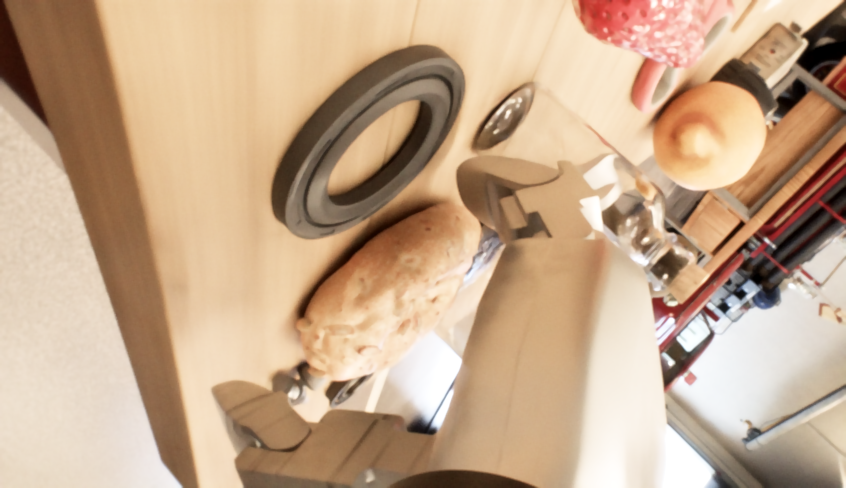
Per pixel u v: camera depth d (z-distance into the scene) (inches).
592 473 5.76
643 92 16.43
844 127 94.36
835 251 520.62
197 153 6.81
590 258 7.07
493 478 5.40
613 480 5.94
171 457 14.92
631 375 6.55
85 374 80.16
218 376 11.03
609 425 6.03
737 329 621.95
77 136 7.04
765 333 603.45
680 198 438.18
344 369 11.59
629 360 6.59
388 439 7.14
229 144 7.06
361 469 6.85
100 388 84.75
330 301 10.88
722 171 20.06
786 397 625.42
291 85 7.10
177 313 8.72
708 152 19.79
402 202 11.40
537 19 10.23
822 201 337.45
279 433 7.56
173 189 6.94
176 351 9.43
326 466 6.98
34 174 54.71
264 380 12.66
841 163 315.91
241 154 7.32
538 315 6.53
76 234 62.66
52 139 16.28
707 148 19.74
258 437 7.62
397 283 10.82
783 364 608.12
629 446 6.31
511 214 8.85
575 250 7.23
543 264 7.13
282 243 9.38
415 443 7.02
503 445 5.84
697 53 9.37
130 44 5.38
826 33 356.74
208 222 7.78
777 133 96.03
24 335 67.67
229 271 8.89
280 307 10.85
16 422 77.37
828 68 449.82
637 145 22.32
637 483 6.56
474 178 10.24
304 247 9.95
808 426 577.03
